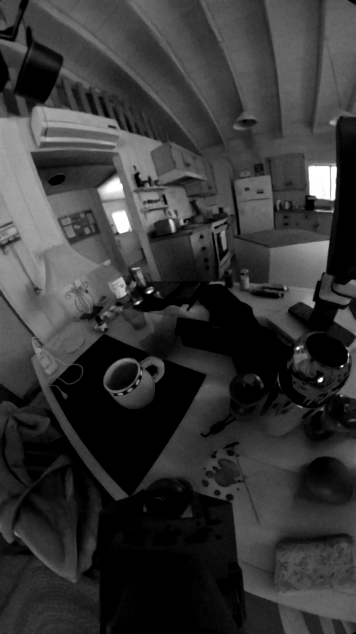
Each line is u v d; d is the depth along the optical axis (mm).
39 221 783
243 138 1960
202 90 1028
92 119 623
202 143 2319
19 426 216
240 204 2542
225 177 2337
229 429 228
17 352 802
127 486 175
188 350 412
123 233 4616
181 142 2322
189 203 2384
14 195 576
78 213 1884
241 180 2207
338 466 89
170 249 1687
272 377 250
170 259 1781
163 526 50
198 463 194
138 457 218
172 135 2108
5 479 94
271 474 146
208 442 219
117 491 169
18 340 807
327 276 208
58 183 1185
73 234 1919
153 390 290
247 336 366
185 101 1265
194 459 201
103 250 2436
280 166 1881
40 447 267
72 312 1157
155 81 878
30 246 781
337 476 80
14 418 216
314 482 95
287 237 1004
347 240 65
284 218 2360
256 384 187
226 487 152
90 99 1005
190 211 2450
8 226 610
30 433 209
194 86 932
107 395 349
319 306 283
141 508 90
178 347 431
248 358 296
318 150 1382
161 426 262
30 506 86
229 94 1035
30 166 574
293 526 74
